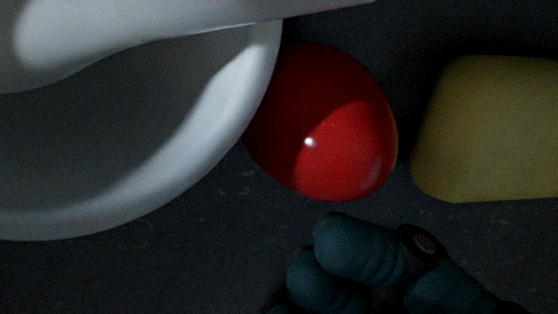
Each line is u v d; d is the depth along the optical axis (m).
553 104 0.264
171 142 0.191
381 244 0.142
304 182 0.205
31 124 0.194
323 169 0.199
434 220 0.313
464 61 0.258
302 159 0.201
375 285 0.145
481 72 0.253
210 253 0.272
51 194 0.183
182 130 0.191
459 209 0.316
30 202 0.179
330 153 0.197
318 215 0.284
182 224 0.260
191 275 0.274
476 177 0.266
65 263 0.249
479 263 0.340
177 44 0.196
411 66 0.266
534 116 0.262
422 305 0.143
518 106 0.257
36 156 0.190
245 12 0.148
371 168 0.198
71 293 0.256
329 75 0.205
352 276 0.142
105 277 0.258
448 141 0.261
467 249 0.332
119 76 0.201
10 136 0.190
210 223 0.265
